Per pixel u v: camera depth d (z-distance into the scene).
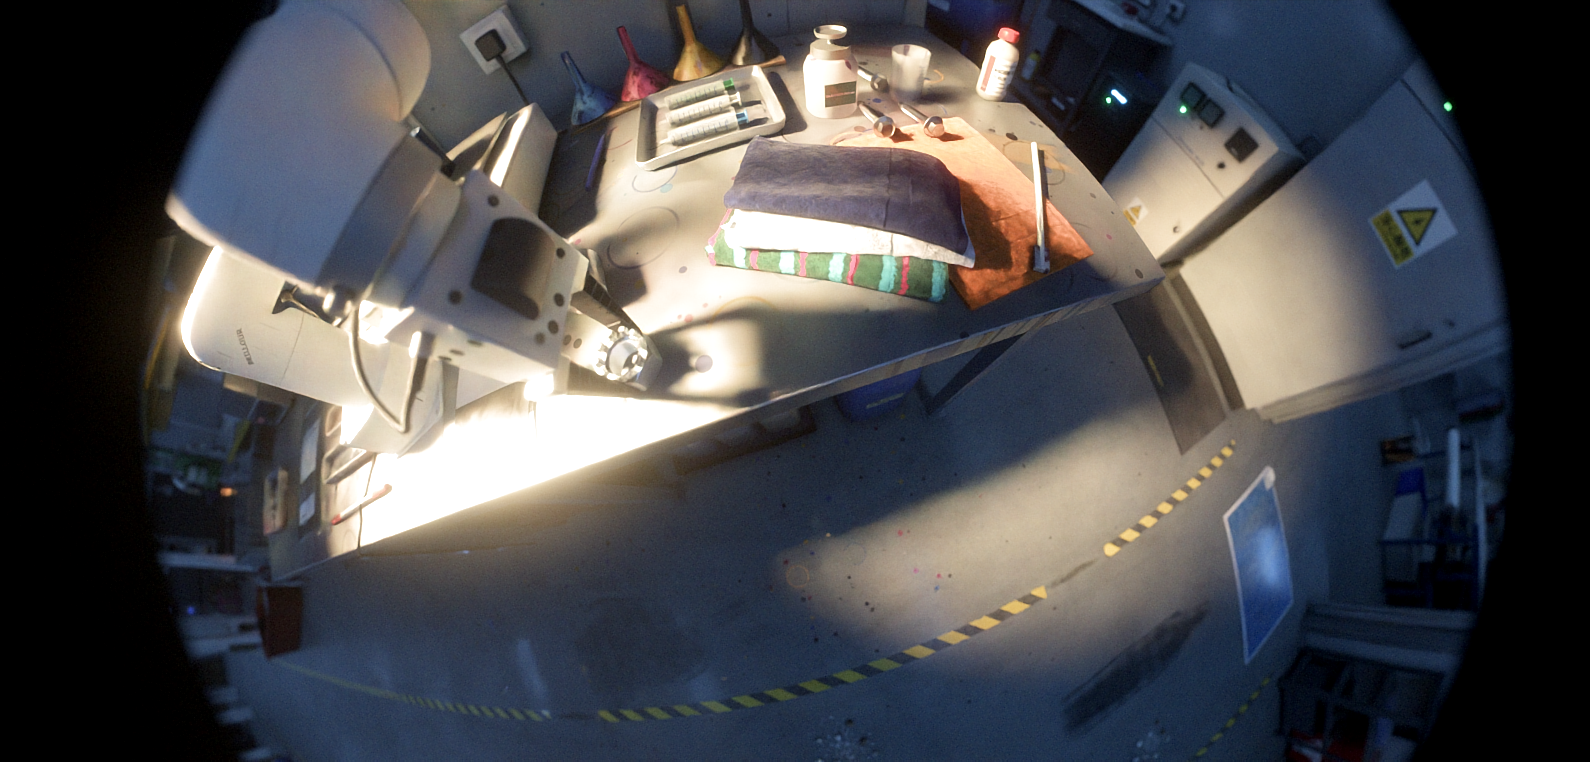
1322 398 0.703
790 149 0.273
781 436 1.135
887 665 0.927
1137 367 1.172
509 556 1.022
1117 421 1.115
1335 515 0.856
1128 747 0.733
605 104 0.372
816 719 0.878
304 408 0.281
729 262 0.278
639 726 0.855
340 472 0.228
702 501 1.085
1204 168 0.749
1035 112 1.671
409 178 0.061
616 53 0.379
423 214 0.072
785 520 1.065
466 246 0.099
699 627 0.971
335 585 0.883
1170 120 0.779
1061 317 0.300
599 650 0.936
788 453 1.123
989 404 1.149
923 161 0.263
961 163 0.320
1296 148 0.479
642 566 1.026
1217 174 0.708
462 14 0.180
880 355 0.265
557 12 0.266
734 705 0.893
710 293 0.284
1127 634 0.888
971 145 0.330
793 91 0.375
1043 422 1.125
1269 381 0.854
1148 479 1.046
